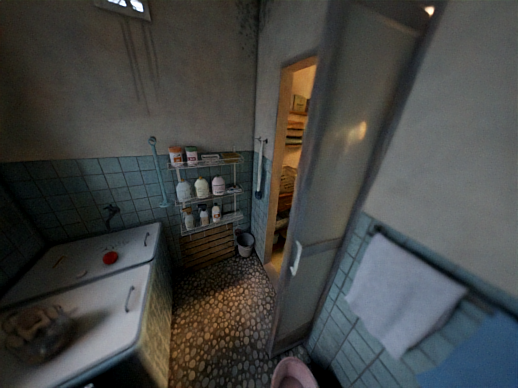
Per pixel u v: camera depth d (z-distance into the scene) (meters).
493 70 0.310
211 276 1.530
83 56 0.780
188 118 1.118
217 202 1.520
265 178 1.337
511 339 0.289
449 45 0.356
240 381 0.942
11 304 0.695
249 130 1.397
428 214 0.425
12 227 0.815
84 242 1.035
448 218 0.392
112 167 1.006
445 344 0.427
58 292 0.752
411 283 0.415
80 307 0.705
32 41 0.694
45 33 0.702
